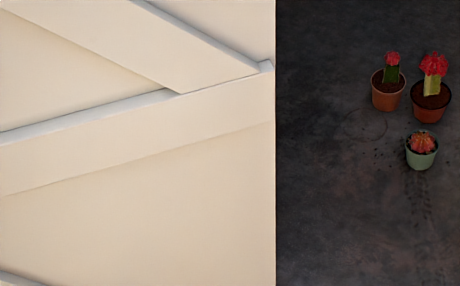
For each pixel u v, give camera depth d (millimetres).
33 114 1578
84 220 1789
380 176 2887
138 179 1759
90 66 1547
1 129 1580
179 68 1575
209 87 1623
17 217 1730
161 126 1648
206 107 1650
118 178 1741
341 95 3060
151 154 1687
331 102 3045
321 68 3123
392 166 2906
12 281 1815
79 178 1711
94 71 1556
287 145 2958
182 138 1684
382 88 2955
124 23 1479
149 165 1743
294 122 3006
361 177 2887
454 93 3052
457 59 3128
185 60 1567
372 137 2967
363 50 3160
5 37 1460
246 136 1769
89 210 1775
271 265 2066
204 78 1607
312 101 3050
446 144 2945
